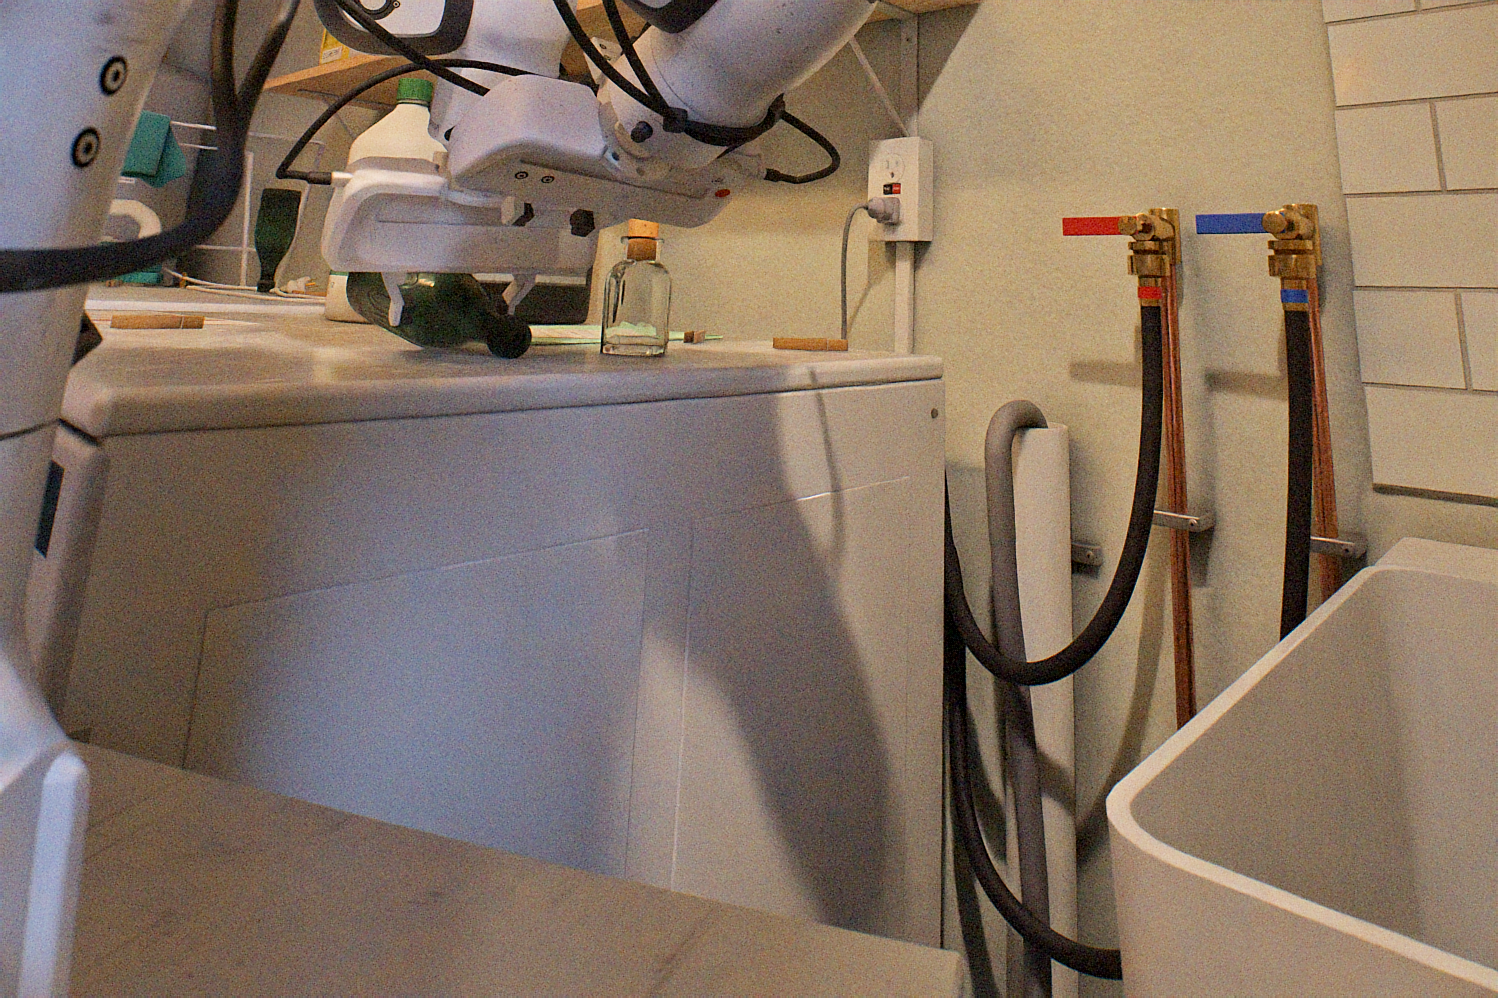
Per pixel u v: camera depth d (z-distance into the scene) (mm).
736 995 228
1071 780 800
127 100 196
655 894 267
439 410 536
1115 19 991
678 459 656
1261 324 829
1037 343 961
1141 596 837
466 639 522
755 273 1234
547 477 579
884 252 1111
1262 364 821
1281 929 264
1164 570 830
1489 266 725
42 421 179
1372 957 249
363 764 471
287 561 463
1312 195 827
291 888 259
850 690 742
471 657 523
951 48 1118
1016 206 1014
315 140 2250
